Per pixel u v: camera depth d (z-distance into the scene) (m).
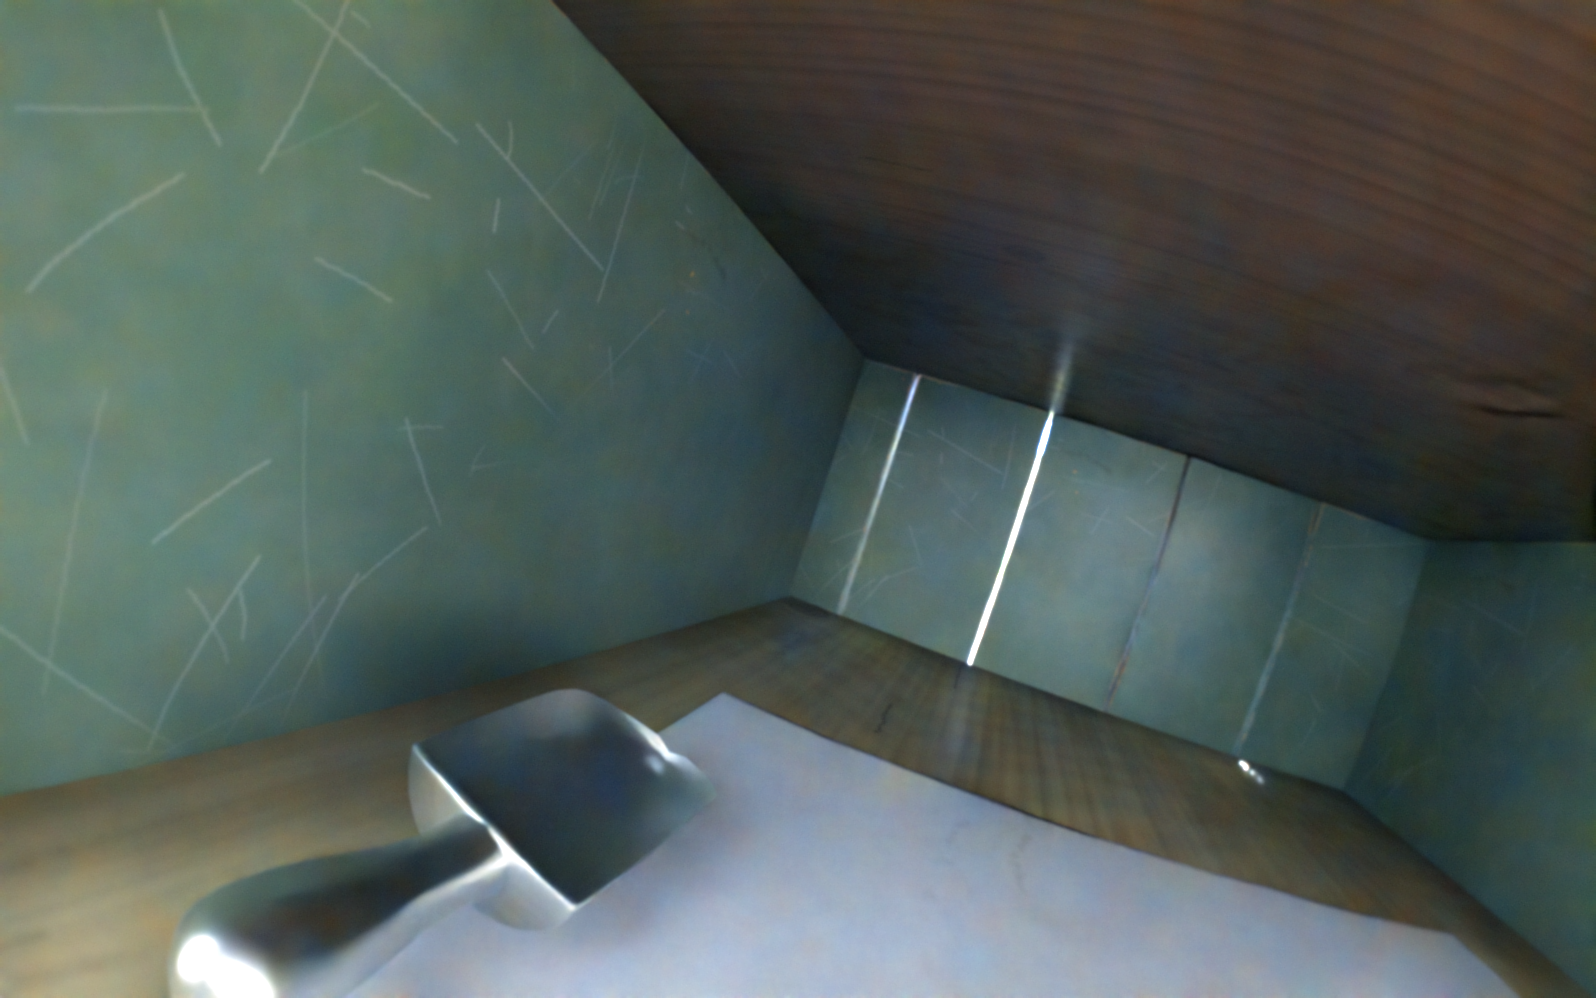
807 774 0.220
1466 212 0.096
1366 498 0.347
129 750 0.093
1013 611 0.471
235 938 0.054
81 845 0.070
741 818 0.177
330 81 0.099
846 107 0.162
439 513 0.167
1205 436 0.369
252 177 0.092
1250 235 0.147
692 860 0.150
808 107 0.167
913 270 0.277
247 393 0.106
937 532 0.492
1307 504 0.408
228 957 0.052
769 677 0.312
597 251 0.194
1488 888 0.213
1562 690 0.213
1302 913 0.189
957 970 0.133
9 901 0.052
